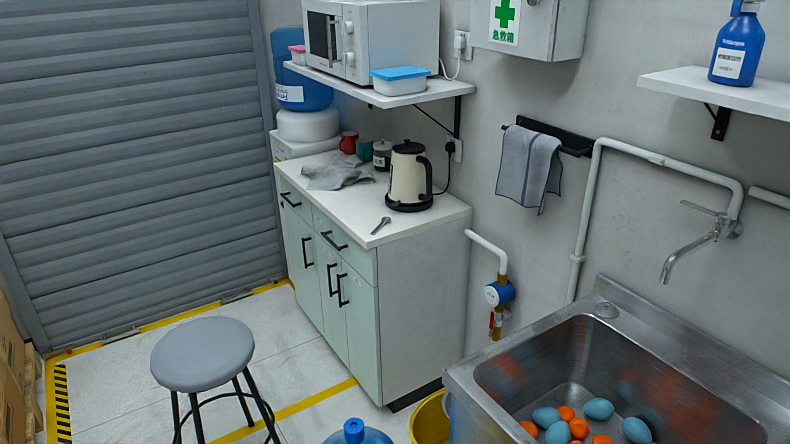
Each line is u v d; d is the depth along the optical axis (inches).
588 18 48.69
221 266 107.04
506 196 60.24
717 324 45.58
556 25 46.94
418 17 63.62
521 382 52.23
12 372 75.65
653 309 50.44
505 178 59.61
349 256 72.27
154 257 98.56
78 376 89.21
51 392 85.74
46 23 75.52
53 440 76.90
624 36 46.02
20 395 75.11
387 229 67.02
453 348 83.39
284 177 85.71
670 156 45.36
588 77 50.55
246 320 103.17
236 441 77.13
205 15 87.67
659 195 47.33
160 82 87.81
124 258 95.55
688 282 47.05
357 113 95.36
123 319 99.60
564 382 57.14
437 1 64.20
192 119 93.08
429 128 76.67
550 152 52.36
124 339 98.12
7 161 79.48
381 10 60.48
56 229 86.87
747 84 34.19
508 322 72.69
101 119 84.71
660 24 42.85
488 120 64.99
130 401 84.15
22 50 75.15
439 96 62.43
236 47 92.68
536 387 54.32
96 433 78.24
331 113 93.42
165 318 103.88
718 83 35.35
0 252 82.47
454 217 71.21
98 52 81.10
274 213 109.60
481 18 53.94
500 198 67.06
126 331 100.25
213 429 79.13
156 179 93.36
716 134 41.12
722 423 43.12
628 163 49.29
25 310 88.18
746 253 41.74
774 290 40.50
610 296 54.76
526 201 57.32
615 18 46.28
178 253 101.04
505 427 40.59
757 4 32.45
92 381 88.16
